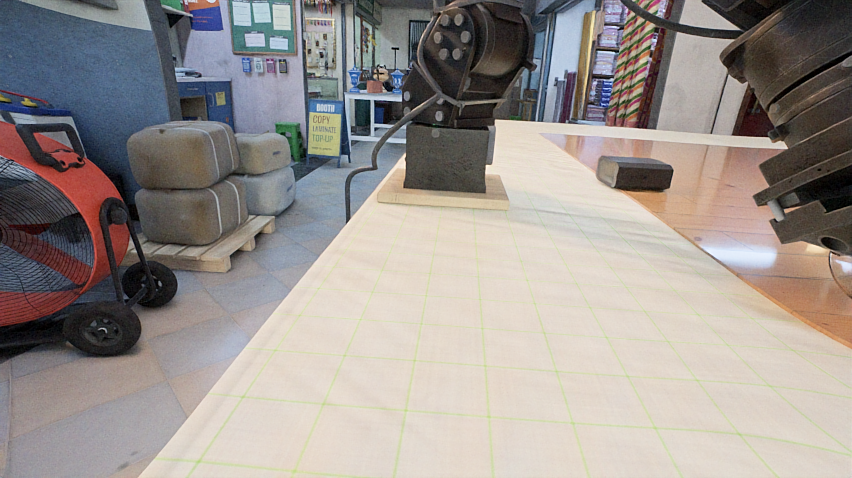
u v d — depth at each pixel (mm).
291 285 2088
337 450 151
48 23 2439
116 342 1486
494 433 162
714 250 359
